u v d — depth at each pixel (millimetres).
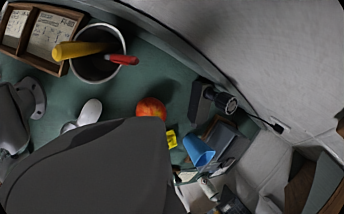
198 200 908
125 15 109
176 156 390
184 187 1123
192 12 85
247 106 330
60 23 95
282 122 226
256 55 91
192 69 260
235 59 134
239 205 566
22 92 74
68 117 183
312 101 59
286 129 222
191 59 178
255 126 658
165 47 181
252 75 143
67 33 114
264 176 549
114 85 208
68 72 151
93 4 81
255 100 258
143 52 204
